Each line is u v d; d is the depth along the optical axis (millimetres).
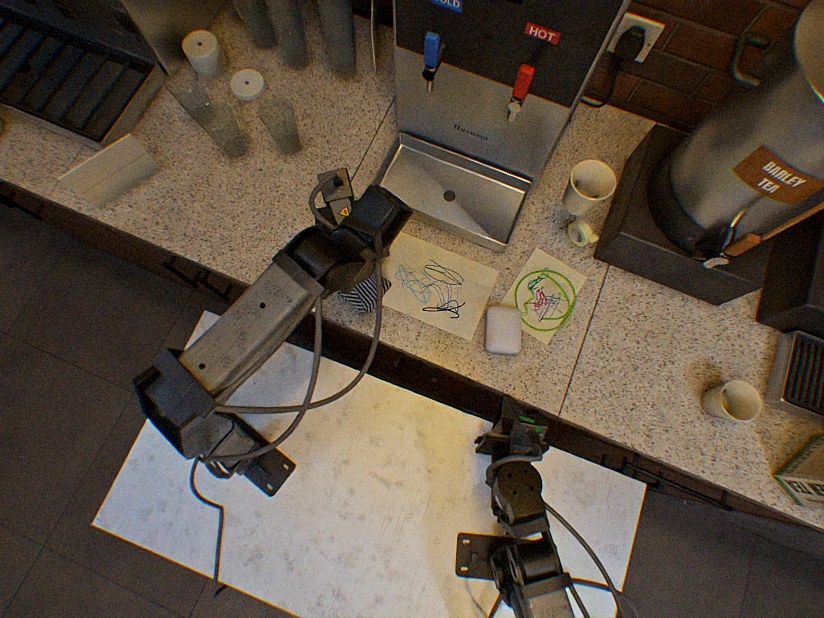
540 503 579
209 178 1011
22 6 1054
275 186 1008
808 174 589
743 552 1652
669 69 961
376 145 1039
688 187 749
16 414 1740
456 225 940
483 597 833
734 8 809
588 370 911
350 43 1113
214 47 1024
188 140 1035
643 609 1599
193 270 1248
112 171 937
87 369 1789
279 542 852
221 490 874
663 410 893
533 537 861
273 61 1096
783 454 874
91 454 1706
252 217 988
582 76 686
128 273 1895
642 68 983
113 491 871
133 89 1061
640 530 1666
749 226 719
